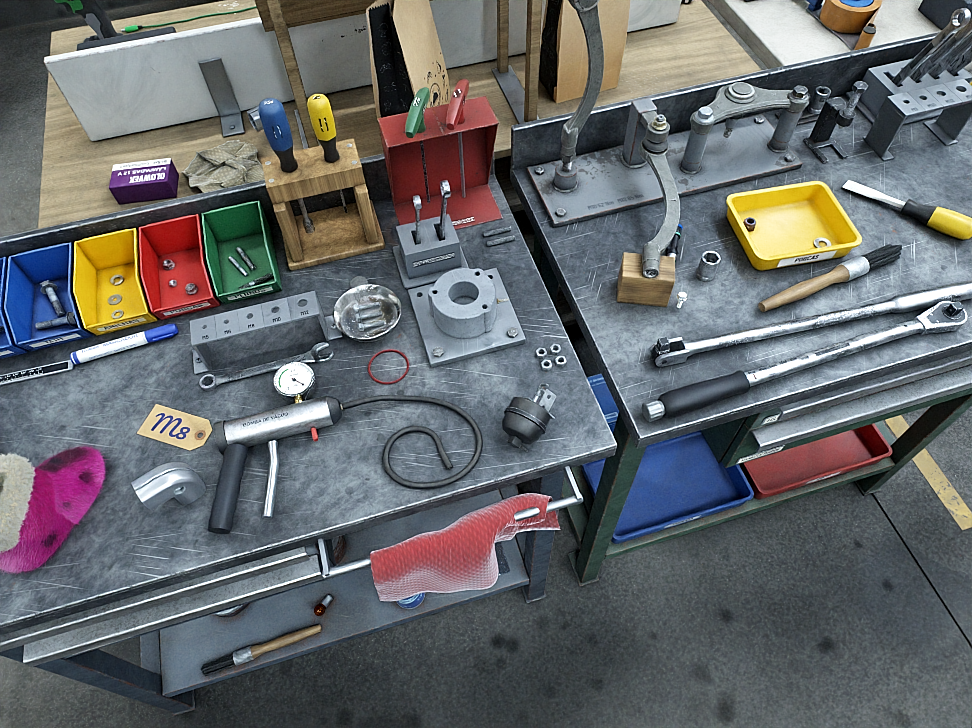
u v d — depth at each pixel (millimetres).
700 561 1663
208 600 992
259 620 1445
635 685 1519
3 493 724
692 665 1538
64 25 2977
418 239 973
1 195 2413
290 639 1402
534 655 1557
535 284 1008
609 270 1018
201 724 1498
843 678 1516
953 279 994
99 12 1335
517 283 1009
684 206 1085
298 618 1445
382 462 860
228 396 917
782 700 1496
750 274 1008
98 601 790
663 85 1378
